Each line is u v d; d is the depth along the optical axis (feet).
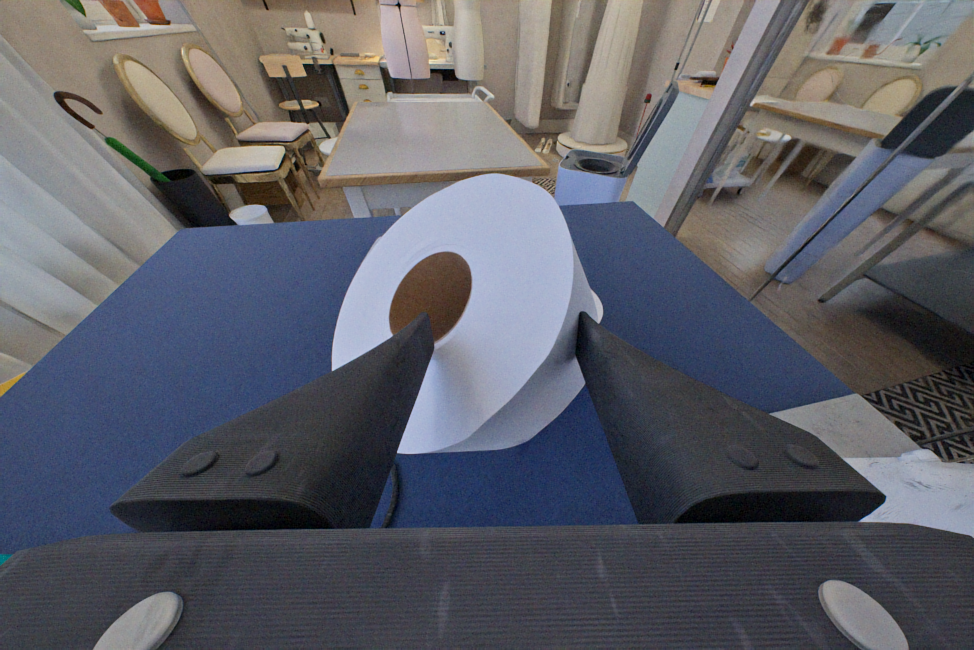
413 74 6.596
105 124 4.293
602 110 9.930
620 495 1.066
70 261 3.441
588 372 0.317
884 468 0.937
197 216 5.128
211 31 7.047
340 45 9.790
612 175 3.245
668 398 0.200
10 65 3.153
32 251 3.224
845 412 1.305
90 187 3.677
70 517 0.953
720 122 4.393
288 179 7.100
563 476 1.102
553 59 11.504
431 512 1.004
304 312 1.632
